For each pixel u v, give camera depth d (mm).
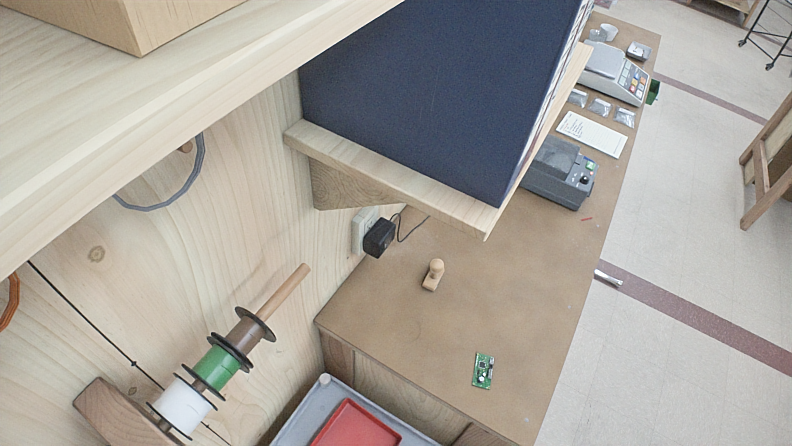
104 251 348
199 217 440
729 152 2931
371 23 377
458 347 871
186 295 478
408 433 898
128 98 110
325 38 163
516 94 348
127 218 356
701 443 1590
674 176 2685
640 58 1757
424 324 899
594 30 1941
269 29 140
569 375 1767
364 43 395
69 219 101
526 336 899
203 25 139
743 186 2690
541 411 796
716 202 2558
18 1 137
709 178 2708
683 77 3613
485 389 818
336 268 875
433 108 403
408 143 451
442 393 807
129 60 123
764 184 2342
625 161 1313
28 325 305
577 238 1089
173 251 427
